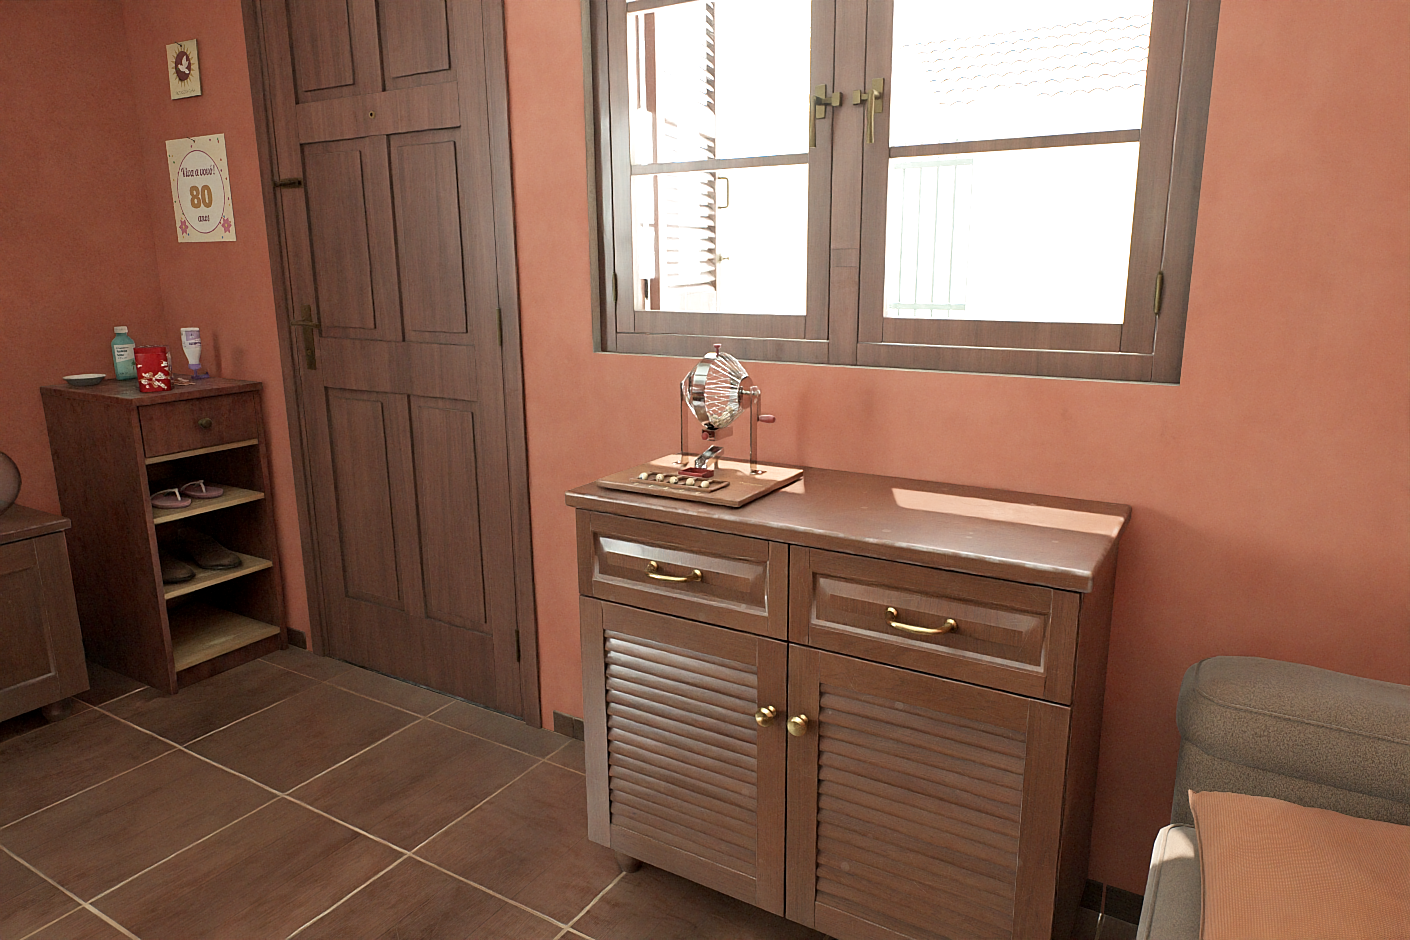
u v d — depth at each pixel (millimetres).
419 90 2210
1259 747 1254
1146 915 1137
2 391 2606
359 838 1961
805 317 1834
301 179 2492
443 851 1915
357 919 1720
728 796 1615
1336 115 1312
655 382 2015
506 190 2114
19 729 2434
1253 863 1026
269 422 2784
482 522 2401
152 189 2866
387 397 2484
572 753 2289
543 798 2099
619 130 1974
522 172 2095
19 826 2016
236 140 2606
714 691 1582
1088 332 1565
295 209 2531
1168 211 1469
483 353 2267
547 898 1771
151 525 2510
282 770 2225
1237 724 1267
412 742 2348
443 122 2190
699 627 1569
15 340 2620
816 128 1745
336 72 2351
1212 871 1065
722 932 1678
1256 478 1451
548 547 2279
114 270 2824
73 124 2688
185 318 2909
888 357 1759
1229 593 1502
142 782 2180
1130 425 1531
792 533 1425
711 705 1602
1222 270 1420
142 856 1909
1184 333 1490
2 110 2537
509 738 2363
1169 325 1499
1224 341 1437
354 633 2766
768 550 1468
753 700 1543
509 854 1903
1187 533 1518
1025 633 1278
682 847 1691
